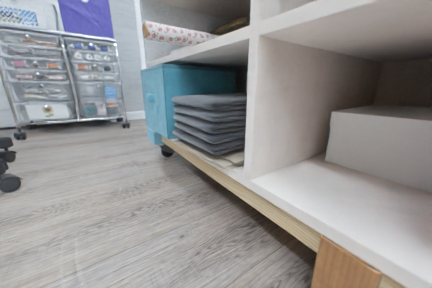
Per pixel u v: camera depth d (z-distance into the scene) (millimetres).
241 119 430
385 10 193
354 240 216
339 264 231
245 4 780
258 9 276
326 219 249
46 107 1214
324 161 444
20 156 907
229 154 437
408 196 303
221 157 437
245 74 1109
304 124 417
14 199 566
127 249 394
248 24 691
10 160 824
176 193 604
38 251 389
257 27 283
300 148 431
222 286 321
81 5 1220
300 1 320
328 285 248
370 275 205
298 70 361
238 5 790
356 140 386
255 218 490
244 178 367
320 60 395
